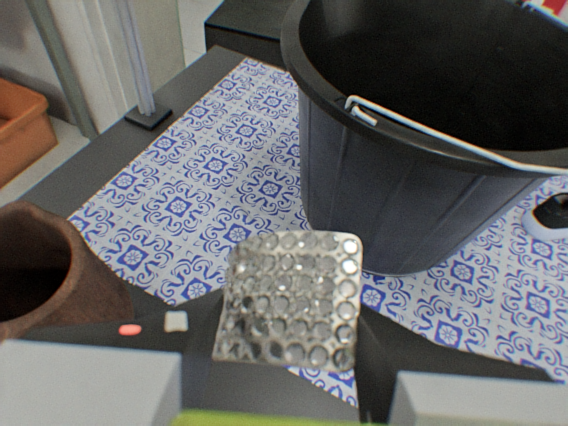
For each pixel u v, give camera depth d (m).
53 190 0.561
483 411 0.072
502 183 0.313
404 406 0.076
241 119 0.693
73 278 0.291
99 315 0.331
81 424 0.063
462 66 0.508
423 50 0.515
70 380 0.072
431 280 0.515
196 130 0.665
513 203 0.364
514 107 0.473
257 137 0.666
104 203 0.552
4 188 1.442
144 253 0.507
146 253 0.507
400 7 0.481
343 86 0.533
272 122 0.695
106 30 1.323
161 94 0.722
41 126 1.484
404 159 0.309
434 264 0.472
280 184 0.602
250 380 0.420
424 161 0.279
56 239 0.341
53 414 0.064
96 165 0.598
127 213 0.545
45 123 1.497
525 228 0.581
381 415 0.090
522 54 0.454
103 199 0.557
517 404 0.074
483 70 0.494
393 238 0.409
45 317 0.276
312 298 0.127
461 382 0.079
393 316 0.479
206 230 0.537
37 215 0.318
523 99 0.462
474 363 0.090
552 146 0.407
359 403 0.112
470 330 0.475
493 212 0.365
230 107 0.712
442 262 0.489
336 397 0.416
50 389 0.069
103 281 0.336
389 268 0.471
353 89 0.546
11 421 0.062
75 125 1.747
